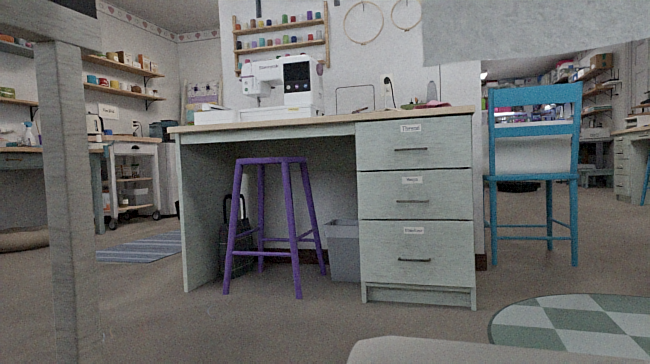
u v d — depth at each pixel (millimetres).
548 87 1988
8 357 1315
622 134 4334
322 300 1686
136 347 1331
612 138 6166
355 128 1582
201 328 1455
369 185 1580
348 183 2197
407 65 2071
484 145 2246
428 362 334
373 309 1564
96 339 613
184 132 1820
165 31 5325
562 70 7973
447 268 1515
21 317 1663
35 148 3019
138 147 4079
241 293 1821
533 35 463
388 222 1567
